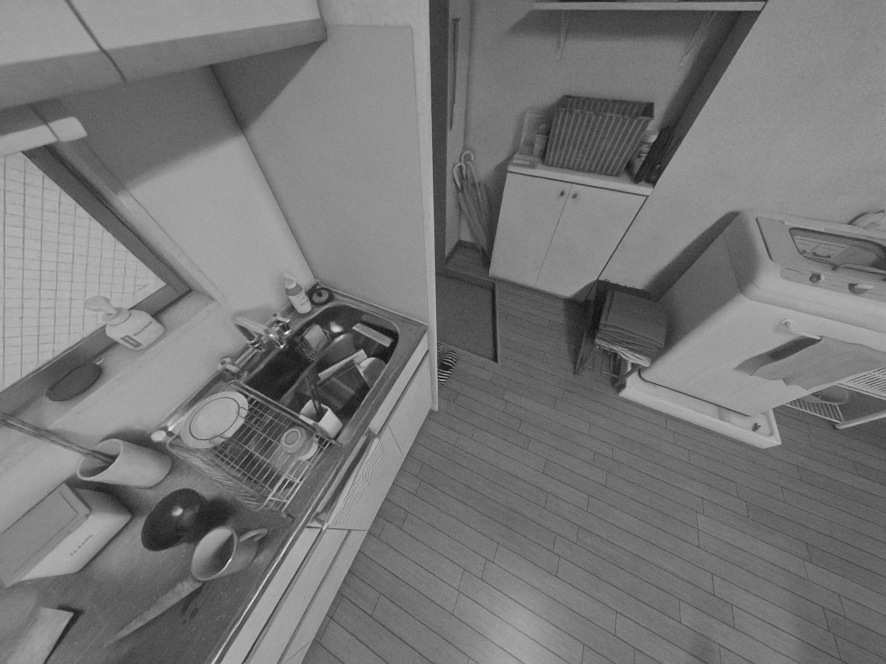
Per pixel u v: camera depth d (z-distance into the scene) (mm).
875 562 1189
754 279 1049
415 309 933
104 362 646
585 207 1619
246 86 592
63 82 250
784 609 1108
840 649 1040
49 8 233
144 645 513
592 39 1360
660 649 1049
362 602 1144
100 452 613
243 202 749
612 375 1663
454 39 1381
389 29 413
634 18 1261
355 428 753
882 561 1190
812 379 1137
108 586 564
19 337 547
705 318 1246
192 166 624
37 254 533
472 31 1528
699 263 1456
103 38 262
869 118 1006
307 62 500
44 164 495
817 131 1076
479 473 1431
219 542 580
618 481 1396
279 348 742
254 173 749
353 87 497
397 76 454
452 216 2248
